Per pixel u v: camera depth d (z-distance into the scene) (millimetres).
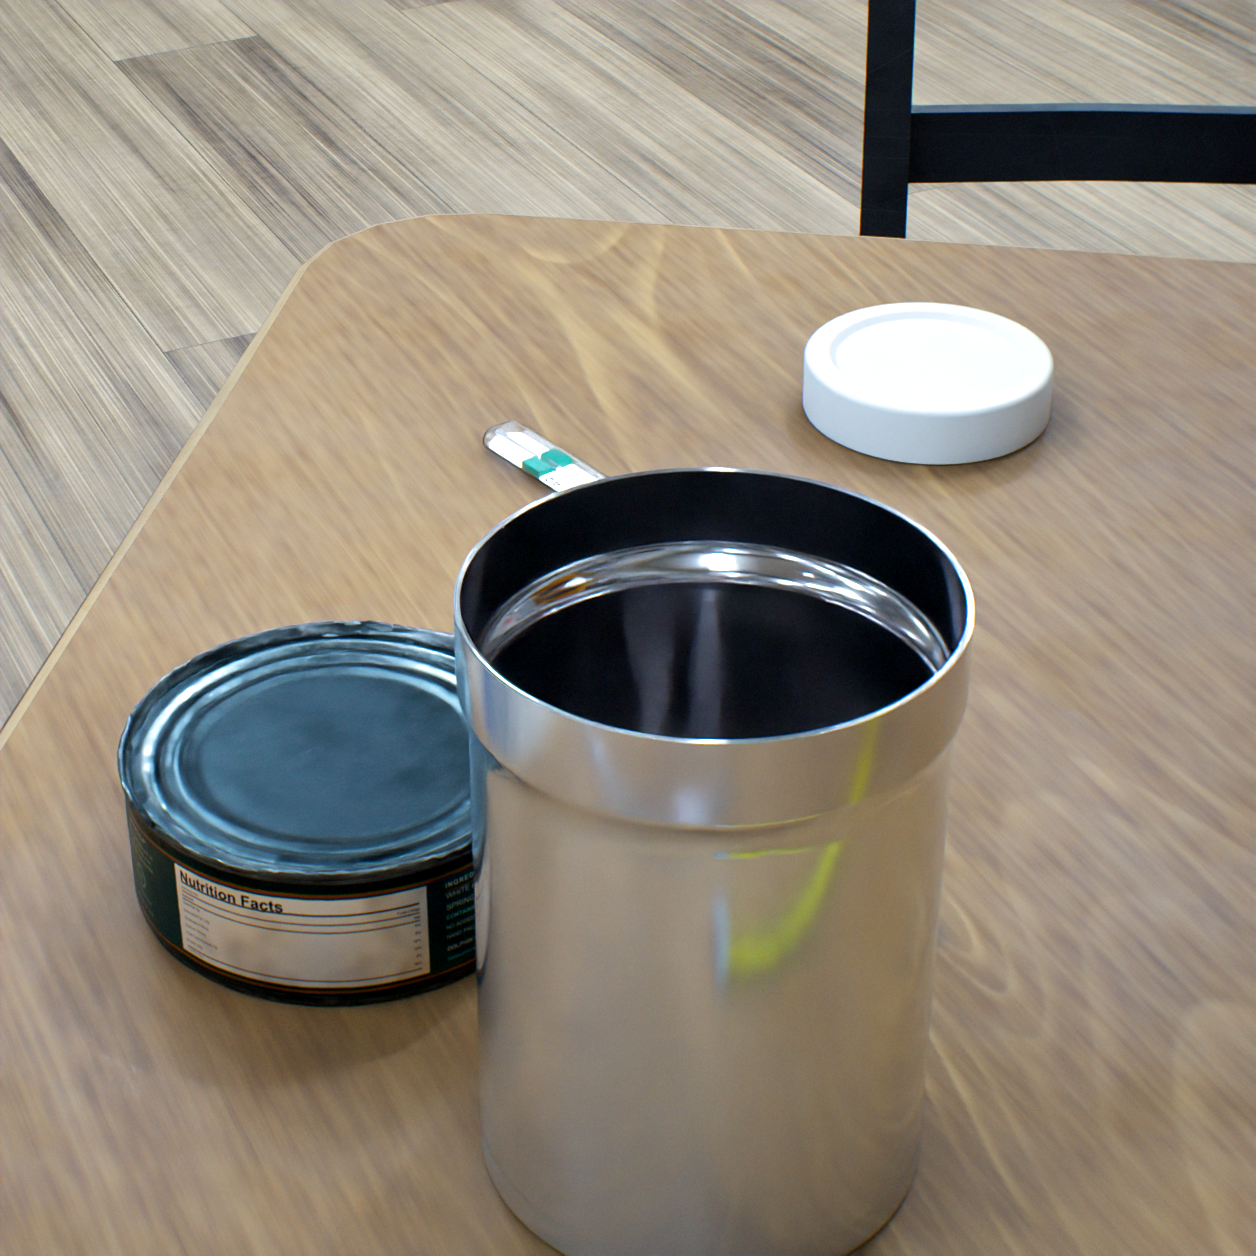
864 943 397
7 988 502
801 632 445
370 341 742
